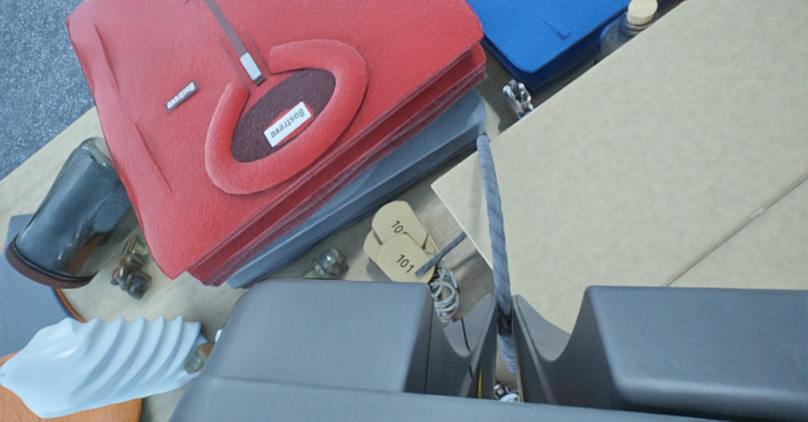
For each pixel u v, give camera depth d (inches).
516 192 7.25
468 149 14.49
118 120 14.05
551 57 12.69
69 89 72.19
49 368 11.45
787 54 6.48
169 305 17.39
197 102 13.11
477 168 7.57
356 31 11.82
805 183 6.03
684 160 6.56
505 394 12.52
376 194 14.55
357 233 15.52
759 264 5.96
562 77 14.12
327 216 13.85
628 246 6.52
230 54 13.06
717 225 6.23
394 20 11.39
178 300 17.30
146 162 13.25
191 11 14.18
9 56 80.09
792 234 5.93
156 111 13.47
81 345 11.97
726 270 6.06
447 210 14.68
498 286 5.26
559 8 12.83
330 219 14.83
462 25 10.79
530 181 7.22
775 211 6.05
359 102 10.92
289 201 12.42
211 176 11.78
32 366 11.29
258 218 12.19
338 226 15.10
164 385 14.80
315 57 11.63
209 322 16.59
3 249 20.95
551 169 7.16
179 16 14.41
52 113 72.08
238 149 11.91
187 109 13.14
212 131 12.12
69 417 17.28
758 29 6.68
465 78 11.83
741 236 6.11
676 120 6.73
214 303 16.73
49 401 11.56
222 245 12.29
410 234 13.32
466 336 3.61
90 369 11.87
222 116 12.15
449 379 2.10
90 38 15.95
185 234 11.83
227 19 13.43
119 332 13.15
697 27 6.97
